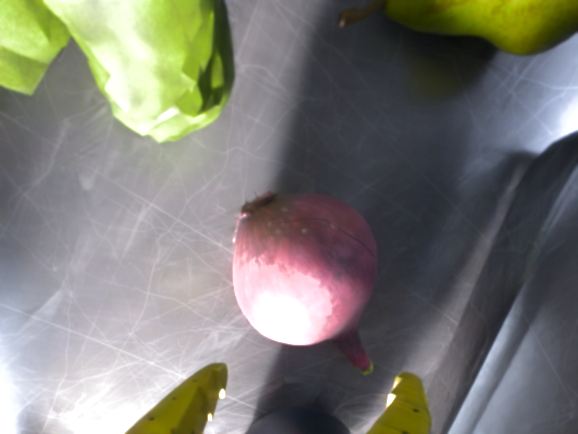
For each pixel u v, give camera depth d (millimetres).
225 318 209
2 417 215
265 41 141
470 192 190
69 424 228
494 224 203
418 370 256
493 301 195
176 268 188
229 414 247
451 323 238
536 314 169
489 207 197
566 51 164
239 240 150
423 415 88
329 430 209
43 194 156
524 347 181
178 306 200
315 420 215
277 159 166
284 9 137
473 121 171
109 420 232
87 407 224
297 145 164
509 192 194
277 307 146
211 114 114
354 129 164
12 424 219
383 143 170
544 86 169
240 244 149
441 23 136
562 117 178
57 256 172
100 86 87
